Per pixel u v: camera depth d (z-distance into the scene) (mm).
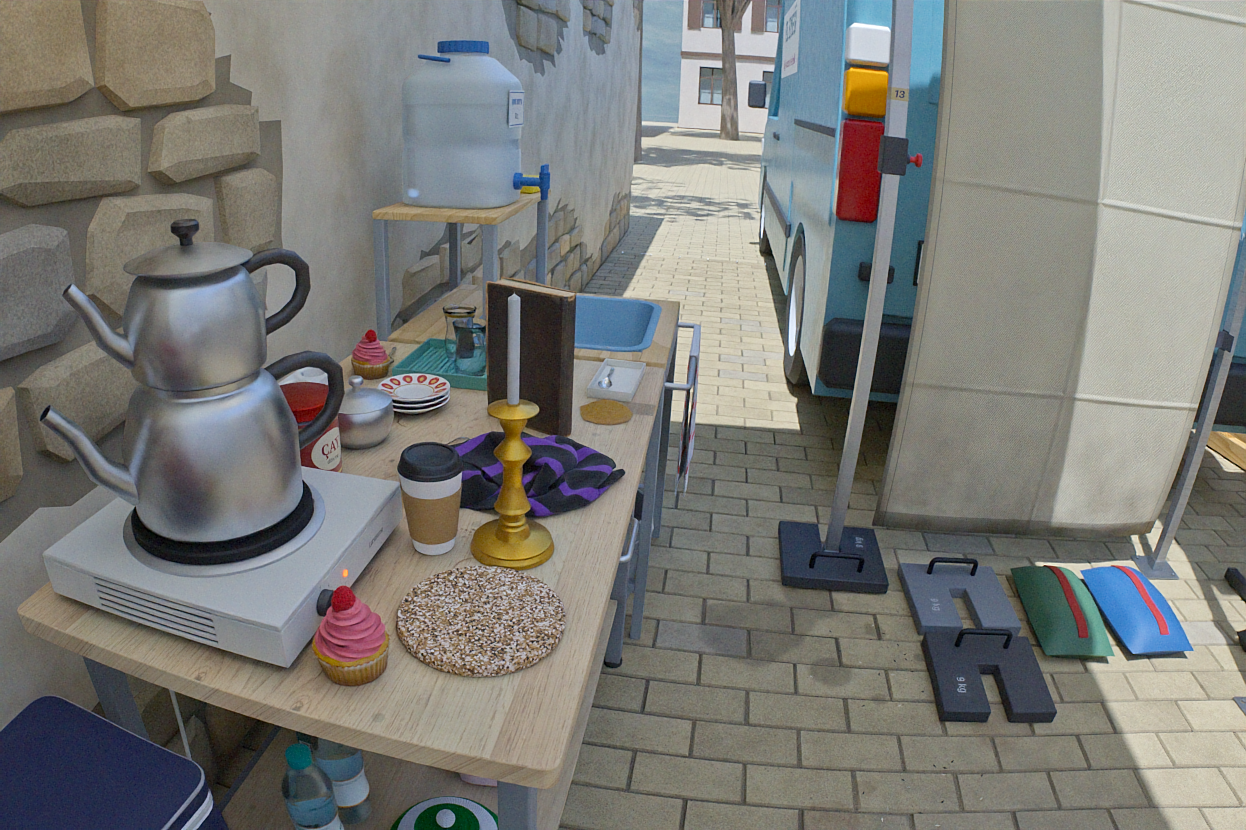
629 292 4365
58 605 647
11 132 677
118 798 506
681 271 4925
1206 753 1082
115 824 481
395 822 865
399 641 655
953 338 1633
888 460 1763
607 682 1456
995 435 1682
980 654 1428
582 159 3881
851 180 1987
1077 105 1405
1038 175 1475
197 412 619
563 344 1020
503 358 1083
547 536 805
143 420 619
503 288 1051
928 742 1247
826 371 2139
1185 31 1284
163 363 601
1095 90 1384
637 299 1782
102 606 633
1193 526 1884
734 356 3355
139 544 657
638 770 1235
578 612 705
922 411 1704
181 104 963
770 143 4942
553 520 862
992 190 1509
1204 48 1284
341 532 716
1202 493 2076
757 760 1247
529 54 2700
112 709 709
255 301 652
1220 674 1276
